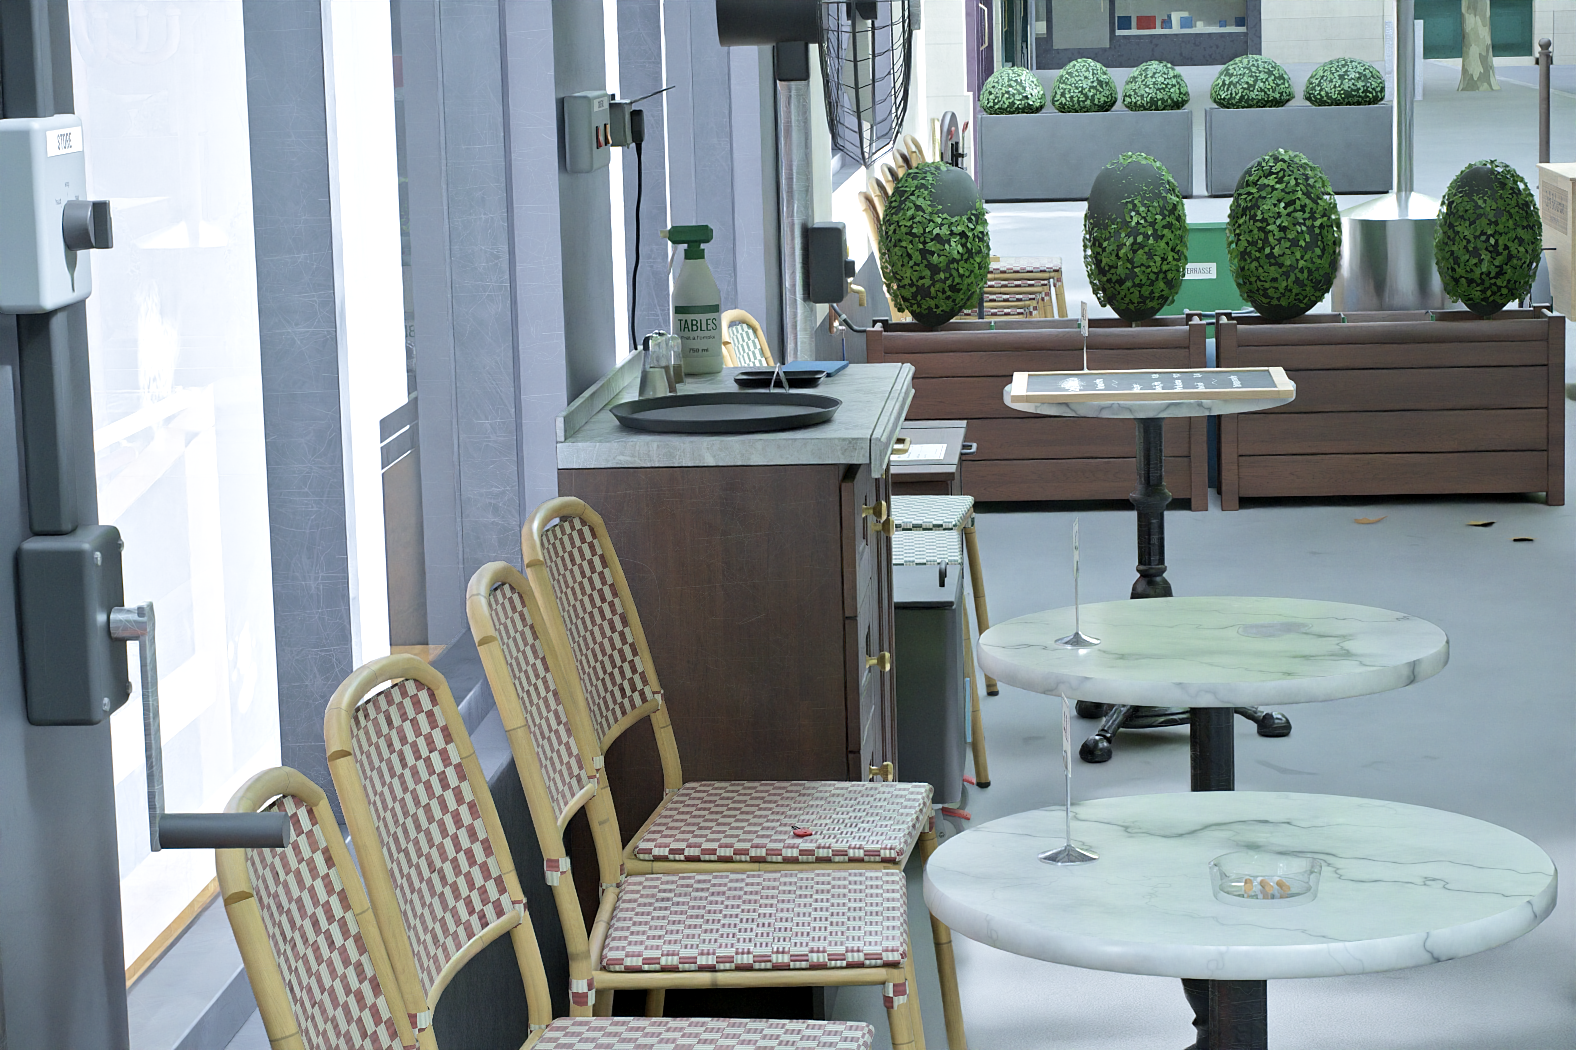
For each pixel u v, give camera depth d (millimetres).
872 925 4257
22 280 2554
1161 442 7267
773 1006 5512
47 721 2620
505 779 4799
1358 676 4248
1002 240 21333
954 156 13629
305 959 3208
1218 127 24558
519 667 4384
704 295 6054
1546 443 10322
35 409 2613
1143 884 3292
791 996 5564
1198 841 3449
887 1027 5384
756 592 5217
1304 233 10350
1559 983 5513
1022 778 7028
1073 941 3126
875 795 4933
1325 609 4674
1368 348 10321
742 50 8809
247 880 2977
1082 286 18038
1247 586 9138
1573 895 6029
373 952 3375
